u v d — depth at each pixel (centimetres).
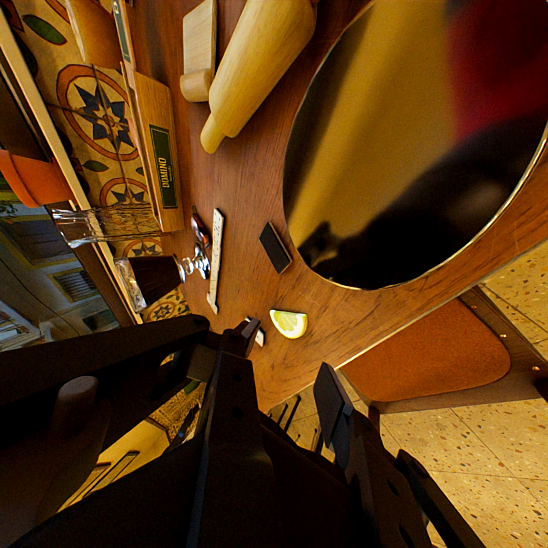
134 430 154.4
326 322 14.8
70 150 35.9
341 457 6.1
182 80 17.0
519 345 23.7
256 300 22.7
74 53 30.1
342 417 6.8
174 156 27.4
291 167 6.2
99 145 38.7
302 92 10.7
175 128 25.3
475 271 7.6
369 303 11.5
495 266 7.1
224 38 13.9
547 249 41.1
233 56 9.9
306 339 17.5
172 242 47.7
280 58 9.1
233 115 12.4
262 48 8.8
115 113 37.8
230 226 22.0
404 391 36.5
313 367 18.0
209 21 13.5
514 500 59.8
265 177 15.1
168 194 29.7
